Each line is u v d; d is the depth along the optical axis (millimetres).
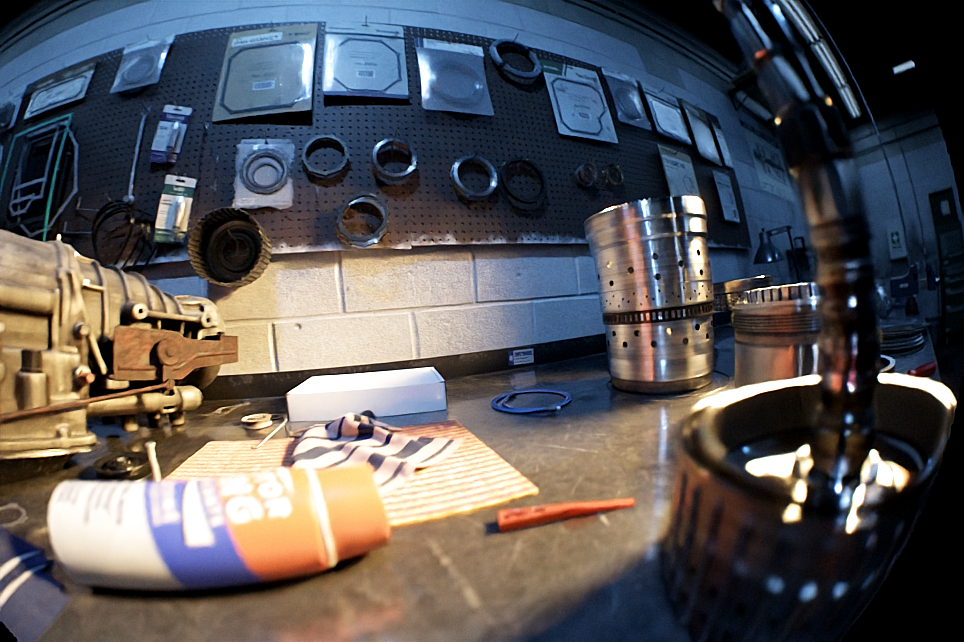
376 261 984
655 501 236
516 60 1161
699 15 1899
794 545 59
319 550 180
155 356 458
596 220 632
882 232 1941
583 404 578
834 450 91
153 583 129
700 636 82
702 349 519
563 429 469
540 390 718
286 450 458
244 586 172
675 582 121
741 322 337
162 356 454
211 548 152
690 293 519
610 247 614
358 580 192
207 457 413
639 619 118
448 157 1040
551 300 1122
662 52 1537
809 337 236
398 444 458
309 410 634
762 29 104
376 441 469
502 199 1073
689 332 521
